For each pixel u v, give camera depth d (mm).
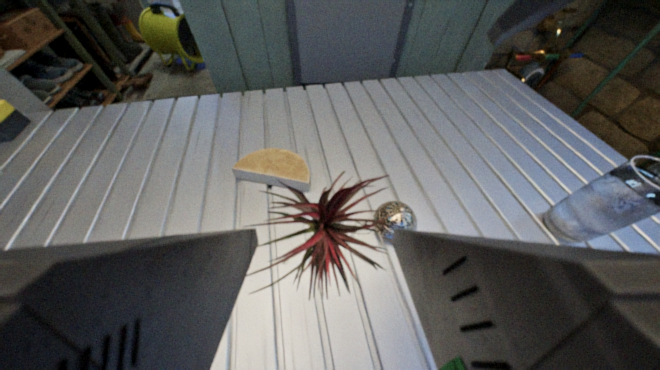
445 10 656
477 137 483
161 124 480
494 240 62
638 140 872
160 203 360
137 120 486
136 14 2087
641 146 861
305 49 687
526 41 982
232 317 278
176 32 1695
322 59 716
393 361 246
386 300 284
